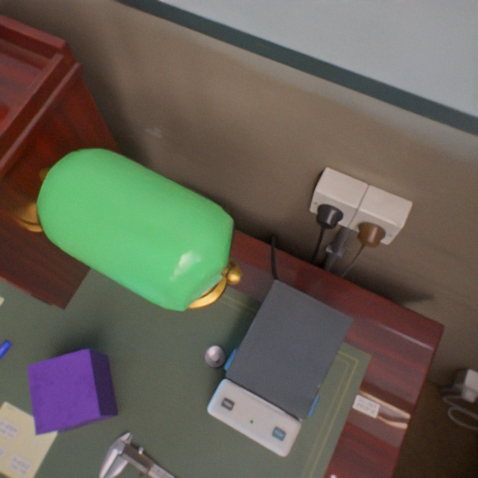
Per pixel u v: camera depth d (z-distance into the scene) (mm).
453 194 553
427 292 849
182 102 661
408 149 519
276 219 881
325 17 414
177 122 722
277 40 467
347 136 550
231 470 705
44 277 697
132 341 779
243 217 955
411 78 429
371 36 409
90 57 671
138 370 762
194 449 717
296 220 840
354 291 797
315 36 439
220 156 756
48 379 670
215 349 751
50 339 784
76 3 570
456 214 586
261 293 801
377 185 613
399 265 803
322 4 403
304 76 493
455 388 1320
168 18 513
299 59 474
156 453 717
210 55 537
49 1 594
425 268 765
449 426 1407
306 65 477
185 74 595
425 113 458
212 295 789
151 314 794
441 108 442
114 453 714
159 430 728
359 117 510
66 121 587
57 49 521
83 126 625
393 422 721
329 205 633
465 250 654
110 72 682
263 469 704
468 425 1406
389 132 508
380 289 950
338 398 736
